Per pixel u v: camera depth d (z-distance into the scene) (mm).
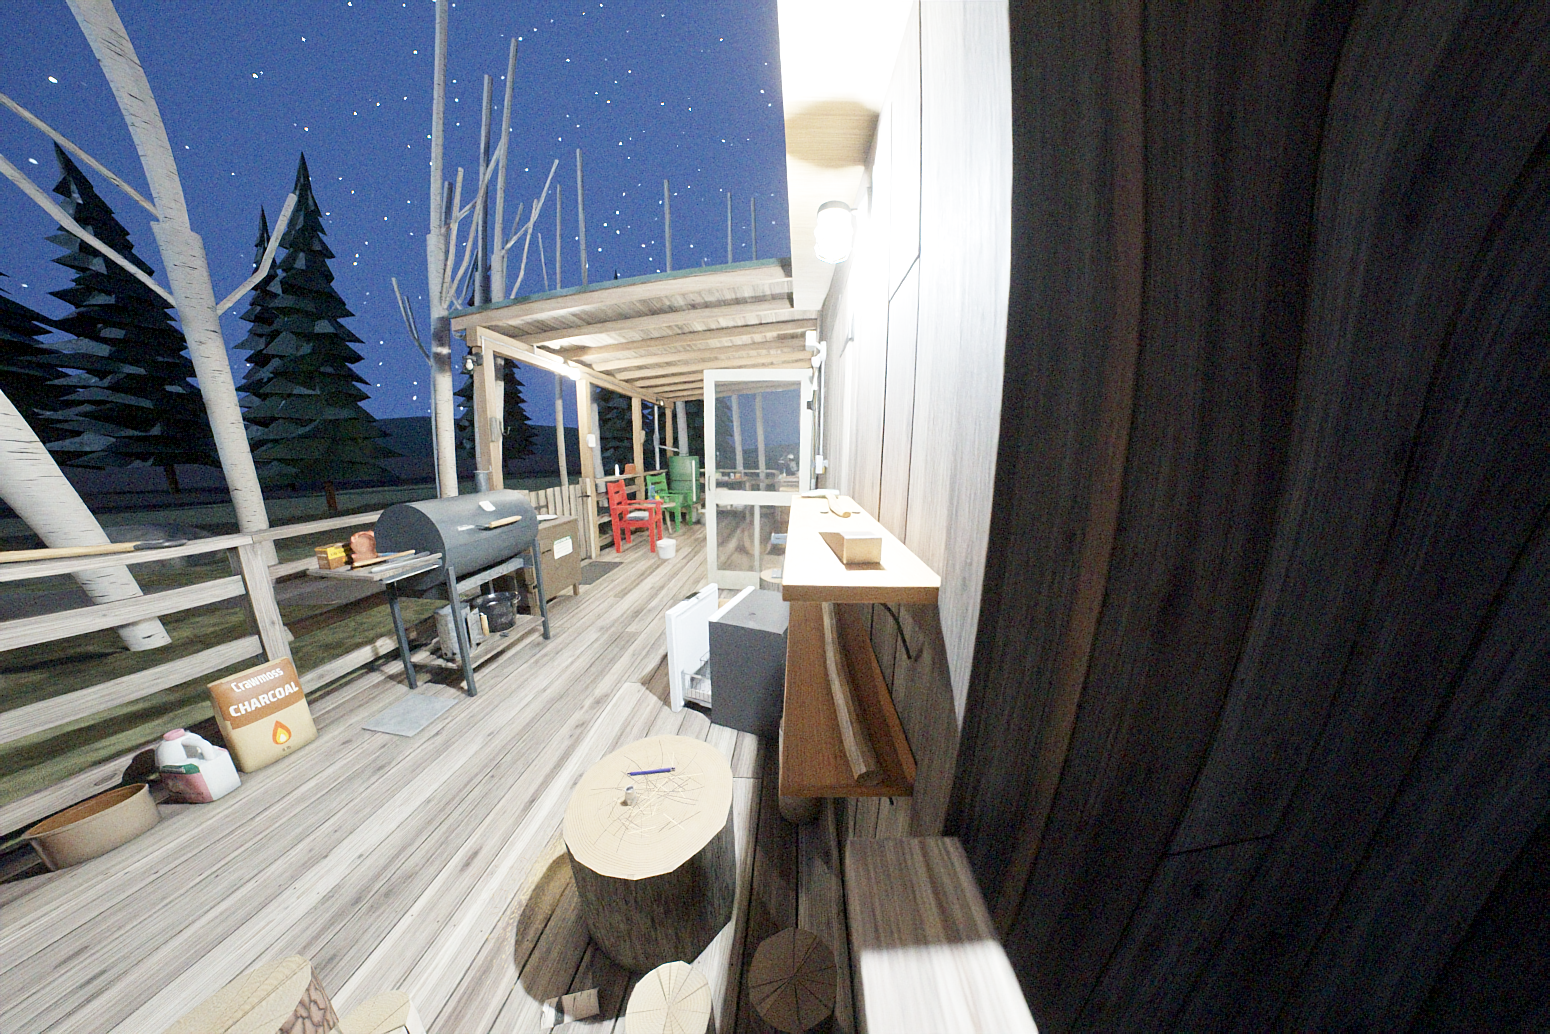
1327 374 279
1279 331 276
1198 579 317
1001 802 338
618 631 2655
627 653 2367
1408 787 363
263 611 1387
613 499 4571
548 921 898
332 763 1297
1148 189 263
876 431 807
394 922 817
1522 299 264
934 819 365
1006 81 237
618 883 734
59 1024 654
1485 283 262
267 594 1406
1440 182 248
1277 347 279
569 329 3169
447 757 1427
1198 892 392
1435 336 270
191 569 3263
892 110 633
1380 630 324
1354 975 426
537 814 1225
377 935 780
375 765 1325
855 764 459
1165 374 286
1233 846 378
